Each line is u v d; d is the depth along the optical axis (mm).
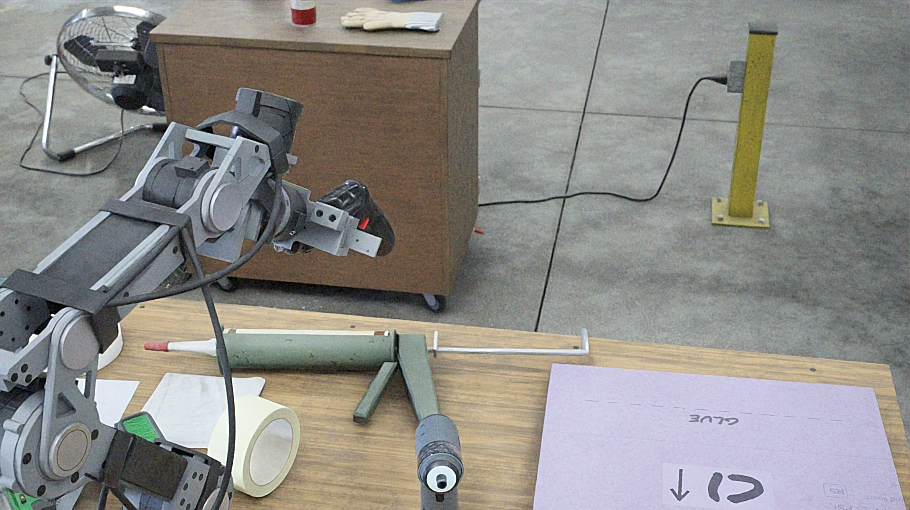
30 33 5435
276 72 3025
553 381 1491
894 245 3668
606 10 5683
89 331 877
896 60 5059
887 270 3537
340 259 3271
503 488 1355
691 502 1295
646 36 5343
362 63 2971
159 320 1667
